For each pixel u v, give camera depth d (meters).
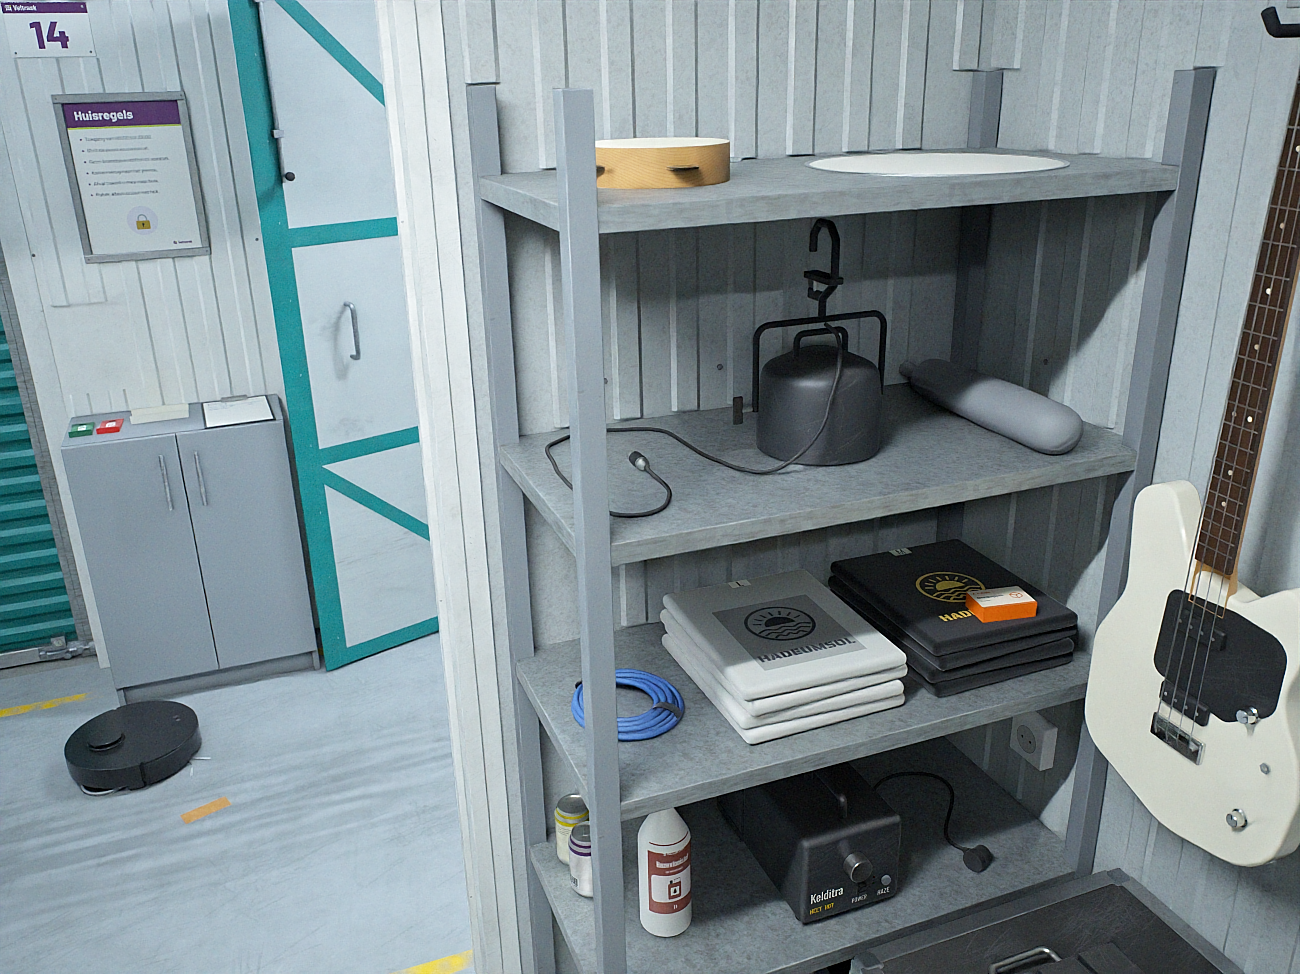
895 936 1.750
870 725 1.616
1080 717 1.851
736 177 1.442
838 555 2.032
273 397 3.478
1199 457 1.528
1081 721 1.850
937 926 1.643
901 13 1.728
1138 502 1.468
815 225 1.537
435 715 3.299
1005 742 2.059
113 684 3.510
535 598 1.836
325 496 3.370
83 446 3.065
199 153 3.216
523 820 1.961
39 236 3.131
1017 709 1.679
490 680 1.850
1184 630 1.409
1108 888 1.712
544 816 1.944
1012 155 1.656
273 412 3.312
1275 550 1.441
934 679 1.667
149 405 3.389
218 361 3.420
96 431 3.153
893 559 1.928
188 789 2.983
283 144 3.008
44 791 2.989
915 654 1.713
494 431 1.688
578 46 1.564
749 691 1.542
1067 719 1.874
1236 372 1.286
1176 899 1.697
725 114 1.677
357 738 3.194
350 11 3.028
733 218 1.239
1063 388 1.761
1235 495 1.310
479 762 1.891
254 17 2.873
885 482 1.494
